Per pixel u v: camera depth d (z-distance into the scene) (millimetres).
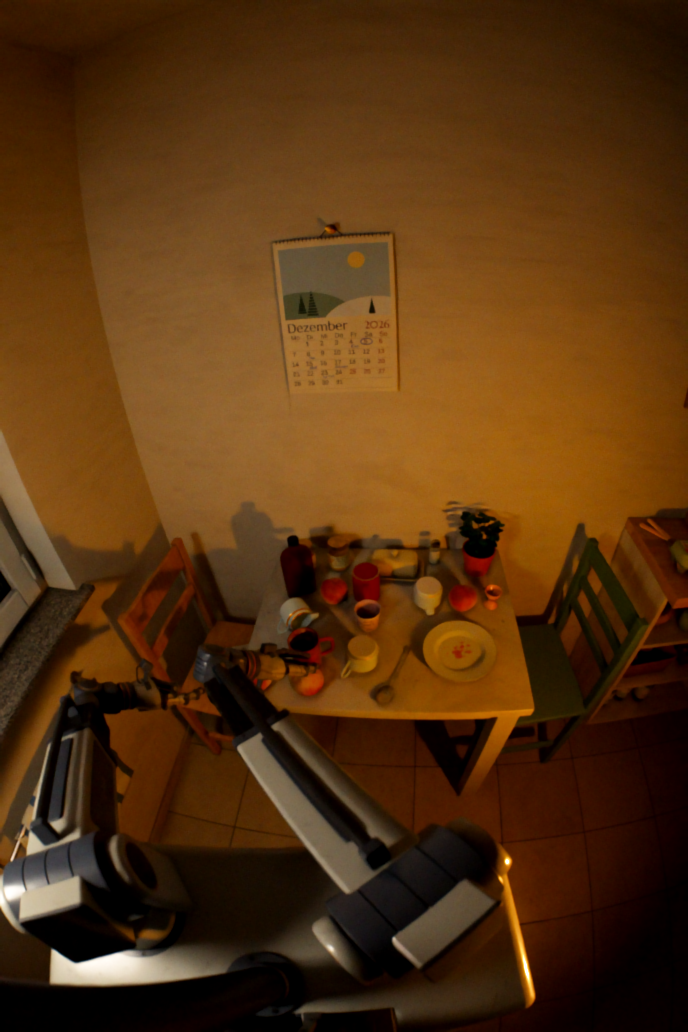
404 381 1111
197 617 1789
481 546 1189
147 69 605
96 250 939
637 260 802
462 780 1317
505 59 548
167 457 1335
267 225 897
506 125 669
